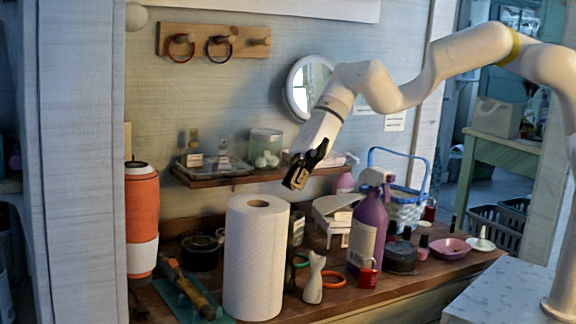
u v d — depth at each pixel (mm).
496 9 6476
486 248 1474
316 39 1458
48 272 748
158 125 1277
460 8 4737
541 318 1057
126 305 835
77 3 666
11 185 787
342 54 1520
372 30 1556
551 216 2519
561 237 2558
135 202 854
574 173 939
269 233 989
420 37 1670
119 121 748
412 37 1651
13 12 756
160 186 1325
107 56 708
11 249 1002
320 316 1110
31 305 981
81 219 751
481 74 6785
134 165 868
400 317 1297
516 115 2894
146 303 1061
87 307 792
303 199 1590
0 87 1052
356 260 1255
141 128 1255
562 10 5285
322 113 1128
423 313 1347
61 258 749
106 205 767
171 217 1366
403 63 1660
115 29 708
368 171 1214
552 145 2486
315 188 1604
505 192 5046
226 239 1025
